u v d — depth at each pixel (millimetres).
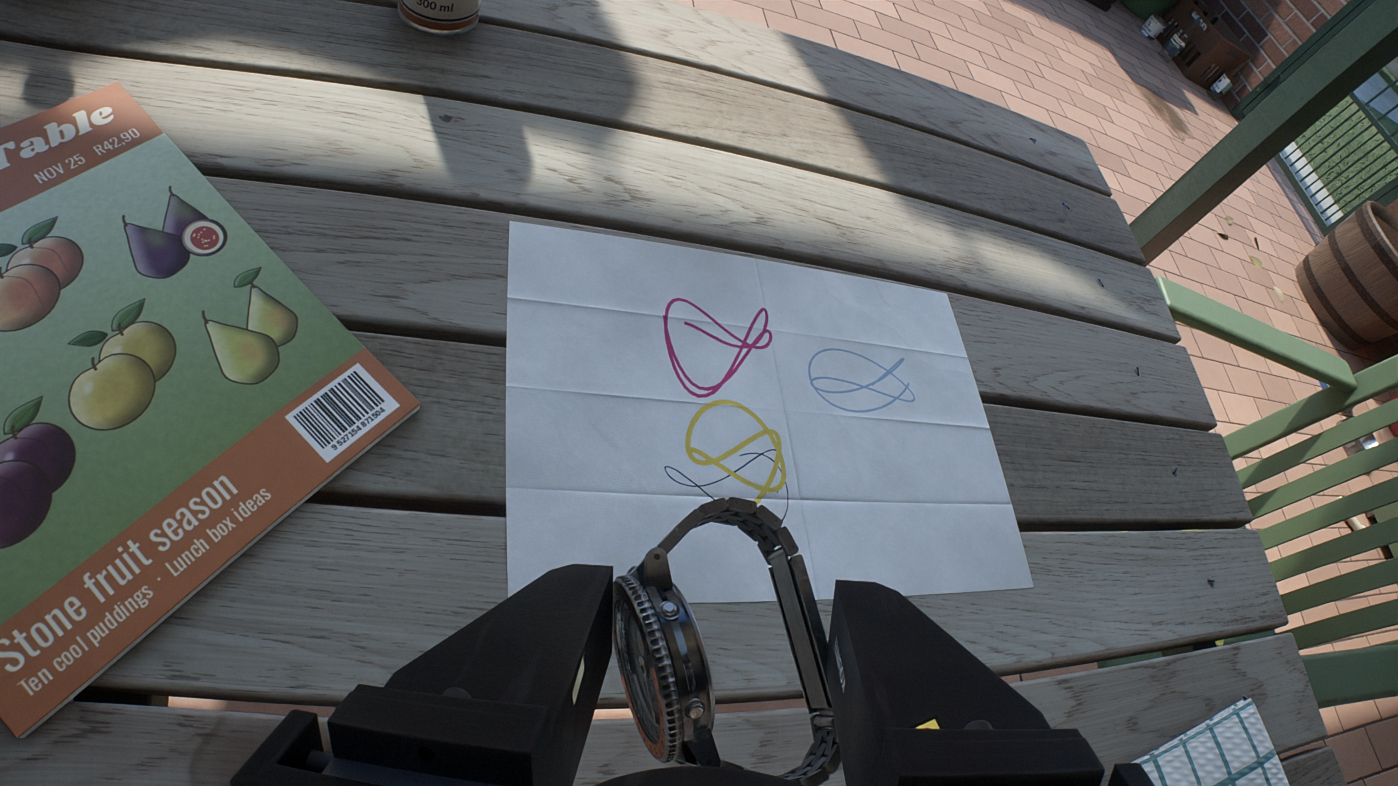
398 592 305
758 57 595
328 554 301
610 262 432
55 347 287
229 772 246
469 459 346
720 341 432
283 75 421
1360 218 2518
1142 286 655
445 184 417
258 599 281
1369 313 2522
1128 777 113
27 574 244
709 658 341
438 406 353
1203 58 3424
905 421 455
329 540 304
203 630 267
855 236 523
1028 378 520
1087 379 548
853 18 2275
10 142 322
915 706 137
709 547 368
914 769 110
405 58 456
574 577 186
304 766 117
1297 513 1925
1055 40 2930
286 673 272
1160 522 506
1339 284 2582
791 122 564
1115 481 504
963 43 2506
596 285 420
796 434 420
